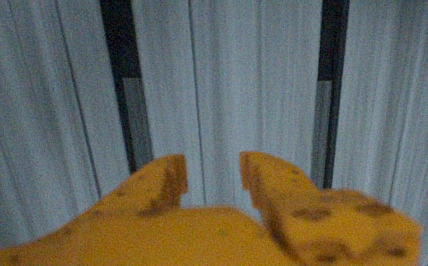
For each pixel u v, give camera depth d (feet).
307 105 0.811
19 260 0.233
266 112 0.804
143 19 0.687
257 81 0.771
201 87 0.758
